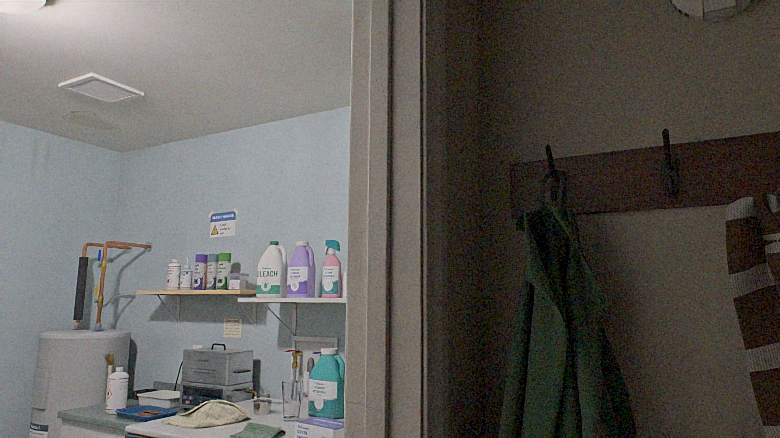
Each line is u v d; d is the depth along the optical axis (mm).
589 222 899
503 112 1002
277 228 2873
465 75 973
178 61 2255
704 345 795
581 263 820
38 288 3121
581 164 902
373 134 811
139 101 2709
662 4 892
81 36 2047
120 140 3369
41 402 2801
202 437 1837
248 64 2279
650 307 837
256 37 2045
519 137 980
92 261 3415
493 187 991
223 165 3143
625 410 809
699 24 860
